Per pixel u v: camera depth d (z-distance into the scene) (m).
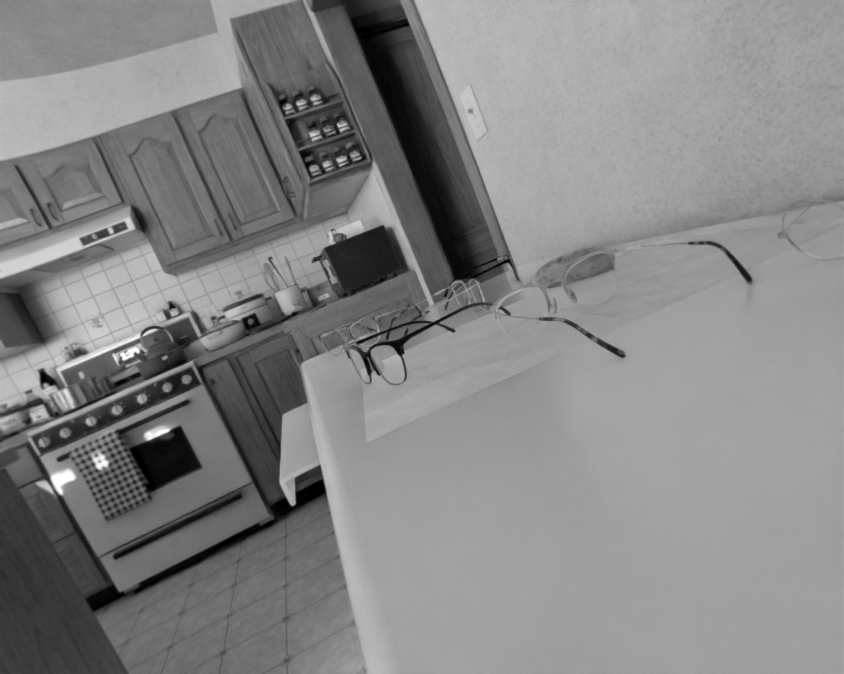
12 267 2.322
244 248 2.983
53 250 2.365
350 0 2.351
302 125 2.143
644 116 0.762
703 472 0.173
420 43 1.297
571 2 0.791
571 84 0.876
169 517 2.404
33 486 2.256
